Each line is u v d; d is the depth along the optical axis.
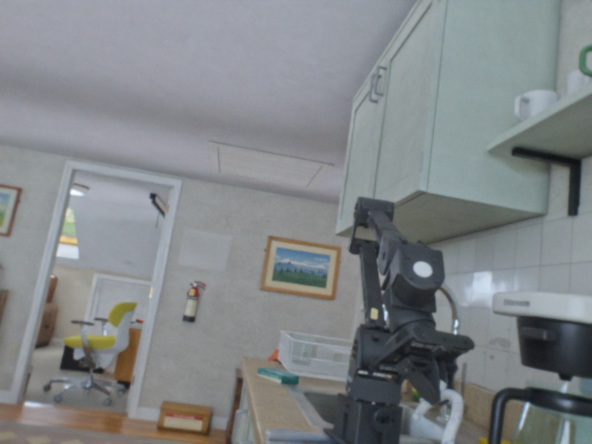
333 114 2.529
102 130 3.435
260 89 2.362
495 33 1.251
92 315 7.572
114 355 4.623
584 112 0.881
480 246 1.488
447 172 1.173
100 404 4.410
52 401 4.267
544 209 1.194
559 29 1.282
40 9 1.935
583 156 1.084
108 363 4.589
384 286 0.741
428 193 1.166
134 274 7.734
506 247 1.345
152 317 4.278
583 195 1.082
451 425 0.513
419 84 1.309
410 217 1.465
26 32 2.146
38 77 2.642
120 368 5.214
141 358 4.217
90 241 7.286
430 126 1.188
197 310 4.354
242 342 4.366
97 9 1.871
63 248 7.527
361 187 1.761
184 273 4.388
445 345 0.623
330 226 4.643
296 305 4.483
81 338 4.388
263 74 2.200
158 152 3.787
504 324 1.290
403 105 1.421
